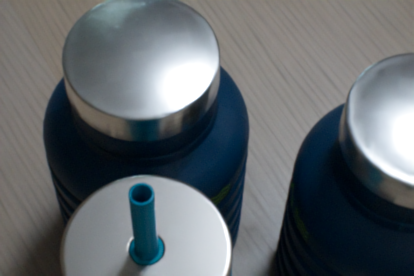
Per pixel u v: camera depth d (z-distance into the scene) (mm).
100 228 389
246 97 674
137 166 473
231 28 707
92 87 442
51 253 607
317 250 483
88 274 378
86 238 387
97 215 392
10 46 695
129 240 386
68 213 527
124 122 437
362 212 459
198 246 385
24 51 693
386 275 462
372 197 443
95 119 445
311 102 672
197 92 442
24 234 614
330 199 469
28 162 643
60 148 487
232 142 491
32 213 622
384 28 708
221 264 381
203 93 442
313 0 722
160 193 398
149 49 451
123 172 474
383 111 435
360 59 693
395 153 424
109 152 470
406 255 456
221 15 713
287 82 681
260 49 696
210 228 390
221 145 487
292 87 679
